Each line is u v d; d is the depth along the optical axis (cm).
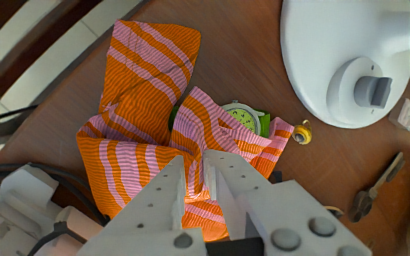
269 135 19.0
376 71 23.3
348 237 5.1
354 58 22.3
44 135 16.3
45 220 15.5
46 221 15.5
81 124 17.3
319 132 26.6
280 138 22.7
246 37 21.0
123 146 12.8
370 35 21.6
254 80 22.2
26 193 15.2
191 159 10.7
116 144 13.1
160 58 16.5
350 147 29.2
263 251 5.6
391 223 37.4
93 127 16.2
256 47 21.6
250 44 21.3
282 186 6.8
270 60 22.4
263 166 22.1
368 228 34.8
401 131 33.0
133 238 5.4
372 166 31.8
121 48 15.9
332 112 23.8
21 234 12.9
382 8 21.7
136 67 15.6
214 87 20.8
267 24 21.5
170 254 5.0
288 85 23.7
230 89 21.4
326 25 21.1
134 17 17.3
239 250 5.6
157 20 17.9
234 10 20.1
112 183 13.8
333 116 24.5
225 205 9.3
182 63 17.3
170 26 17.6
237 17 20.3
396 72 25.7
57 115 16.5
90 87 17.0
